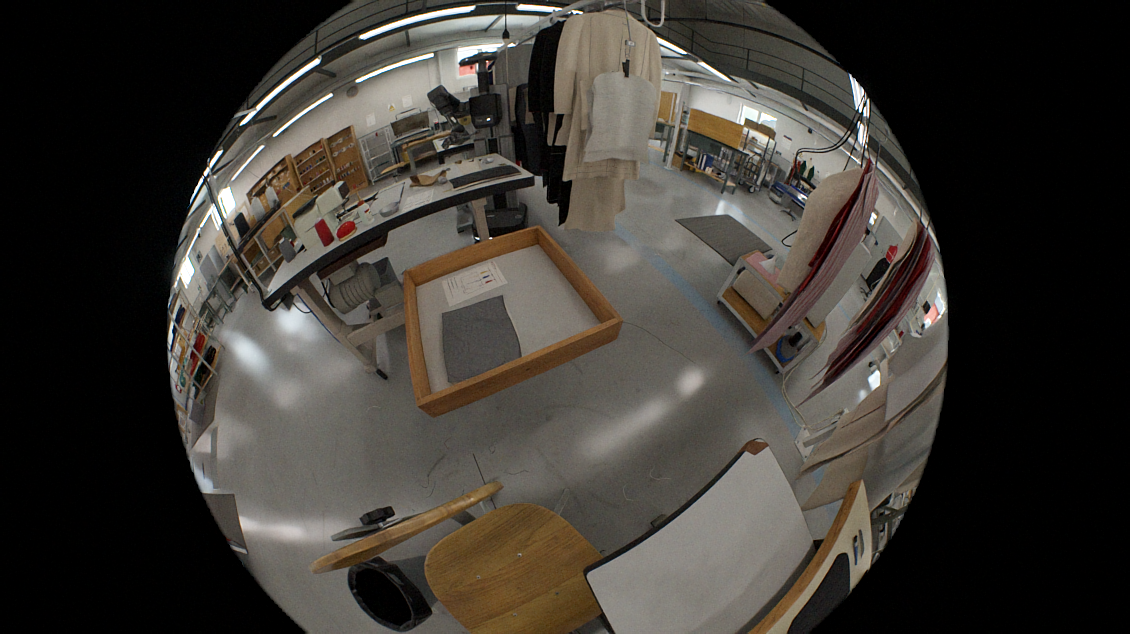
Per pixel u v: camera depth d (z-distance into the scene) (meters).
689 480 0.831
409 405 1.024
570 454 0.928
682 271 1.633
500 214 1.607
